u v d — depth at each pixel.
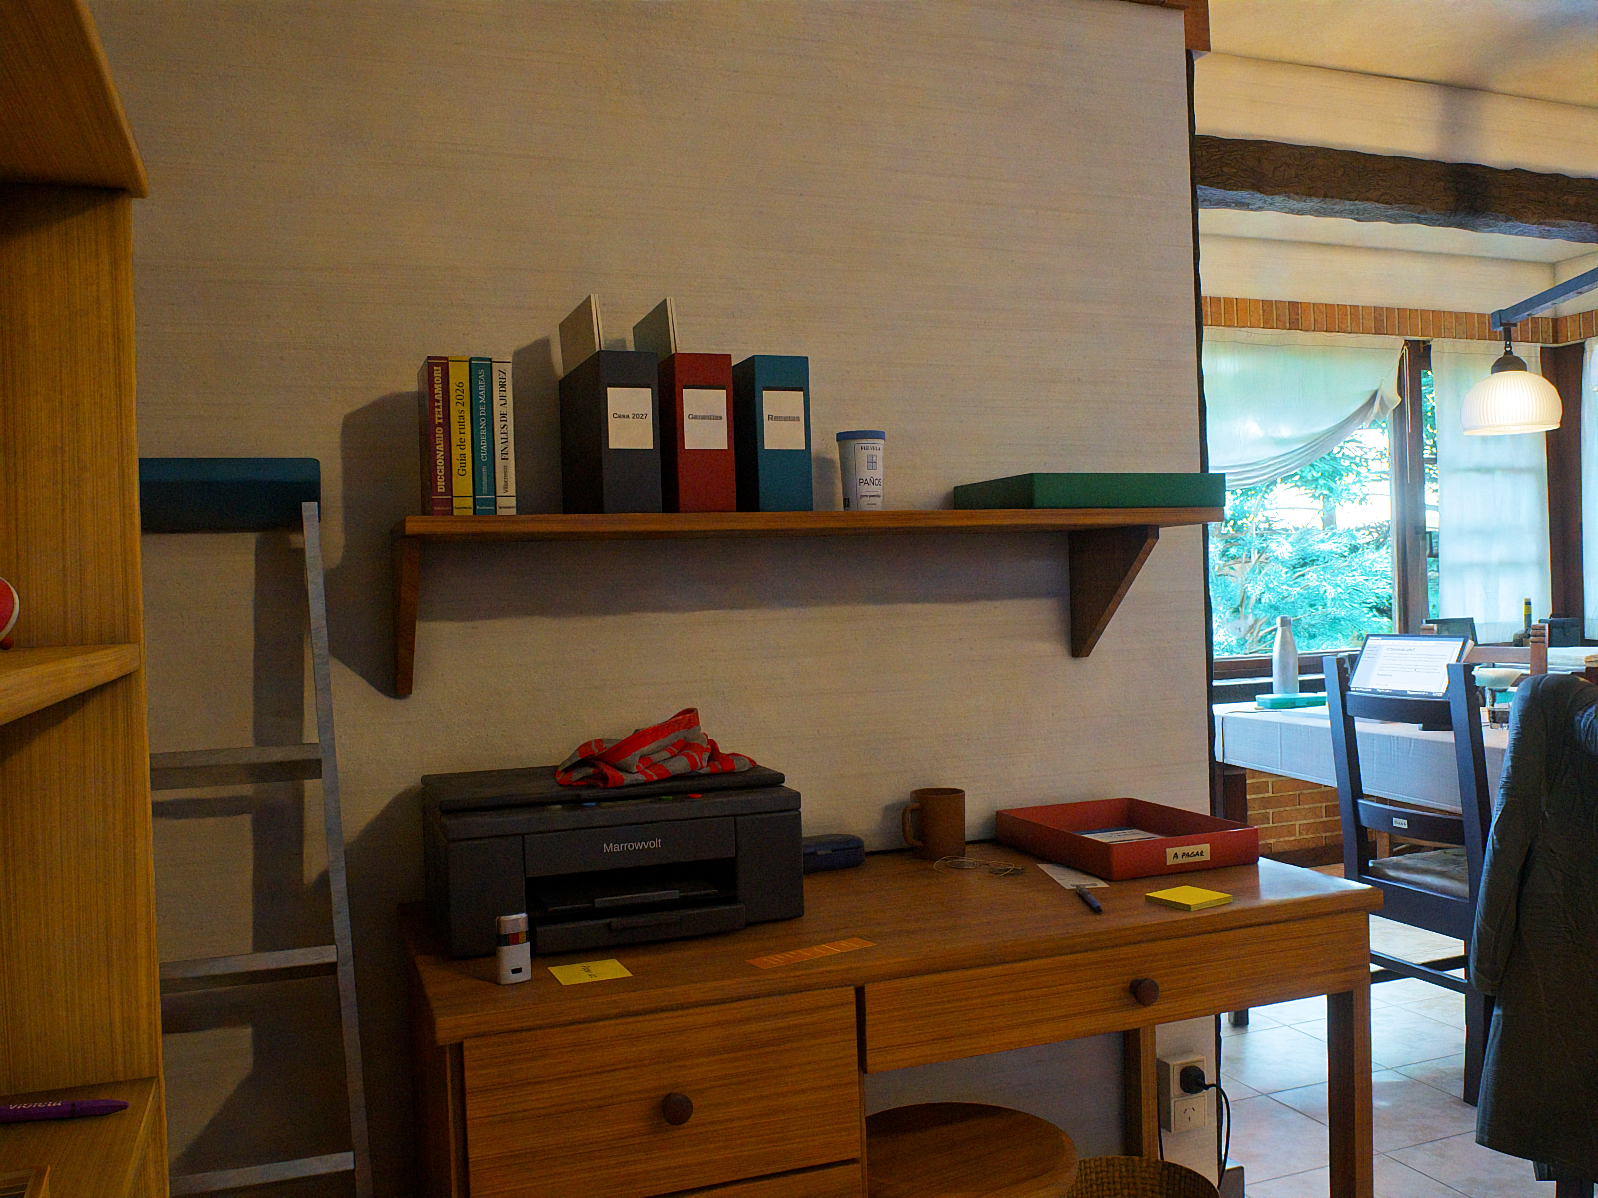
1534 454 5.804
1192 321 2.277
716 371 1.719
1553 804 2.266
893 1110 1.824
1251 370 5.295
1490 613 5.678
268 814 1.773
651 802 1.604
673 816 1.598
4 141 0.796
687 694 1.971
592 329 1.694
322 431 1.798
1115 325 2.224
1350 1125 1.725
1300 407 5.370
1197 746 2.278
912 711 2.095
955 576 2.121
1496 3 3.507
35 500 0.879
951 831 1.991
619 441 1.675
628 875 1.709
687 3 1.973
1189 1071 2.210
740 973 1.435
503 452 1.692
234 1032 1.757
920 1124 1.773
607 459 1.670
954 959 1.503
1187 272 2.274
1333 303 5.401
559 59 1.908
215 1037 1.749
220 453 1.754
